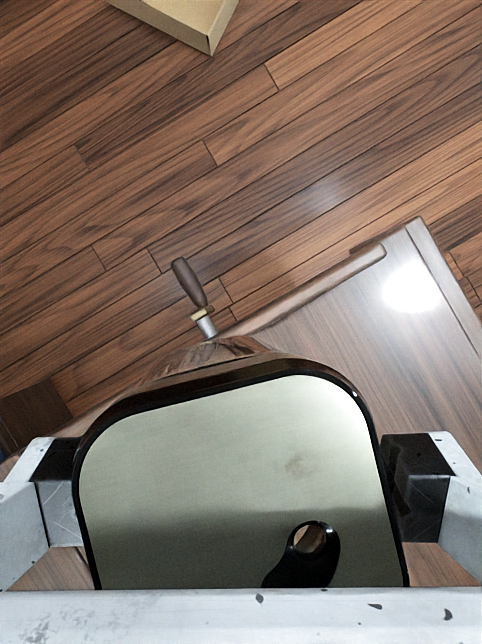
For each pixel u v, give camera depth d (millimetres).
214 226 1232
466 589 60
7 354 1273
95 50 1214
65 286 1256
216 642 53
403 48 1188
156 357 1259
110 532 83
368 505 86
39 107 1229
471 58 1183
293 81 1202
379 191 1212
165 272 1252
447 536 95
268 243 1230
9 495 88
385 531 86
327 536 88
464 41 1181
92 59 1216
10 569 90
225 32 1200
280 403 85
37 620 56
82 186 1237
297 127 1209
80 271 1252
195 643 53
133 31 1208
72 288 1255
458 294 523
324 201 1218
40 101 1227
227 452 84
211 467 84
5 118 1233
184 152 1223
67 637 54
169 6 1199
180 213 1233
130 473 83
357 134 1204
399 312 497
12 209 1248
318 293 465
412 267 493
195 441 84
